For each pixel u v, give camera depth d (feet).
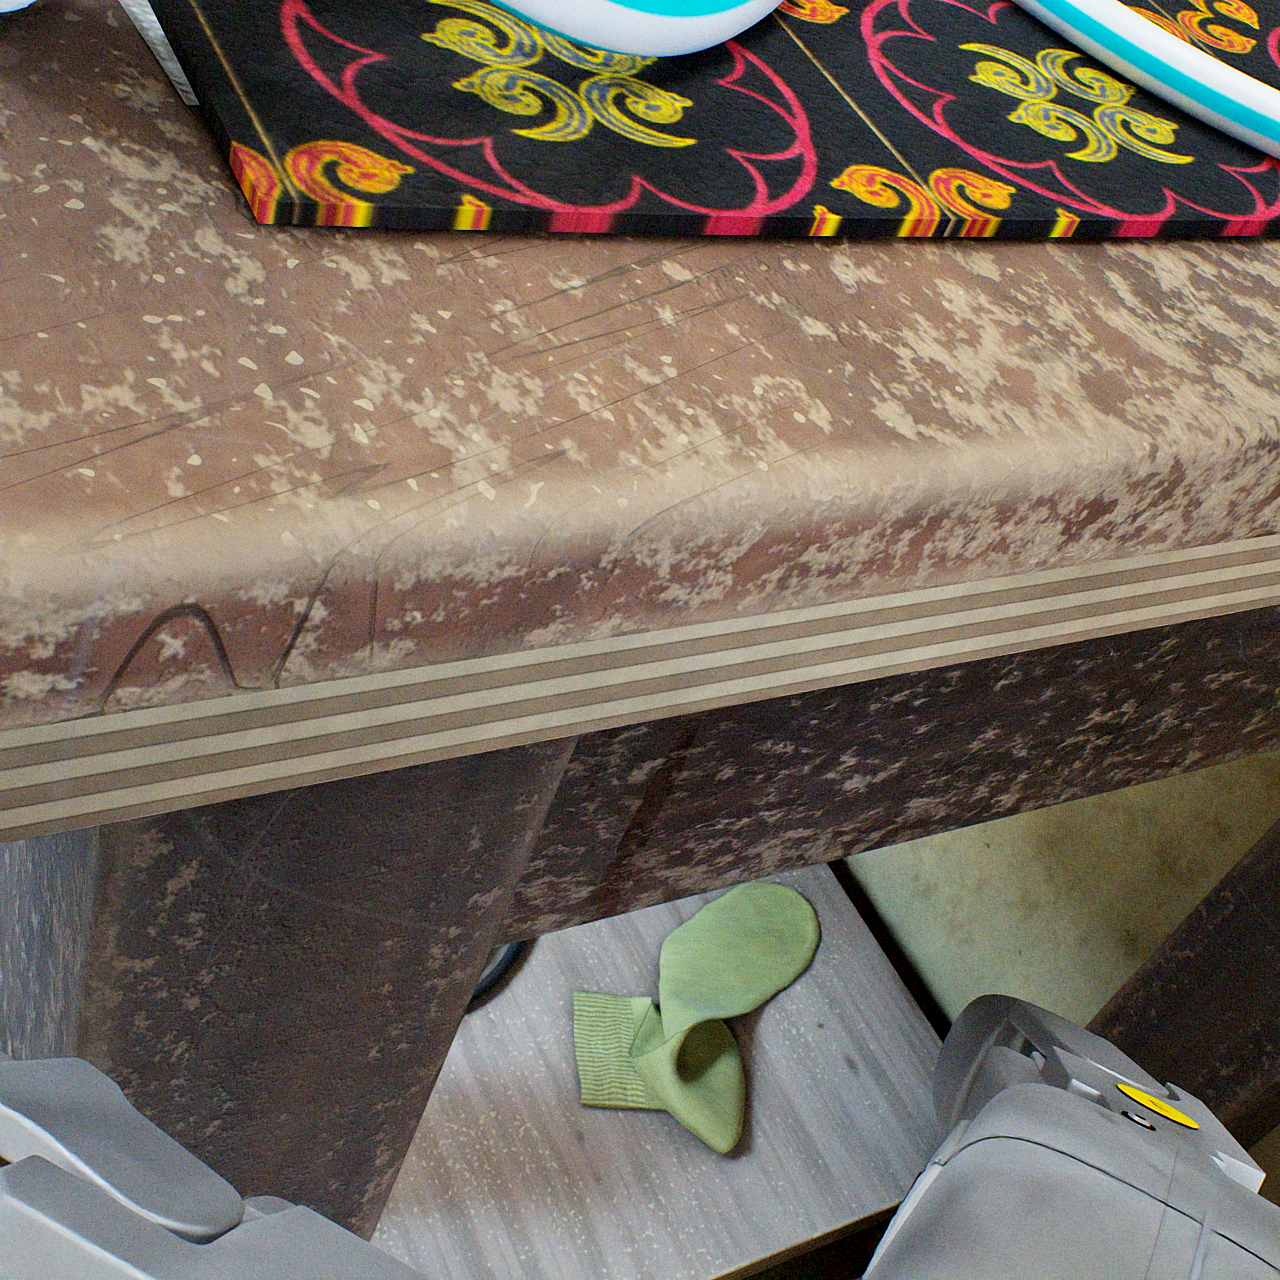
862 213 0.572
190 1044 0.744
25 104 0.480
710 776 0.863
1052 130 0.670
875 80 0.653
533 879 0.860
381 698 0.468
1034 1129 0.460
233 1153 0.849
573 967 2.656
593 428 0.454
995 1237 0.395
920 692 0.900
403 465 0.418
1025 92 0.689
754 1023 2.686
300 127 0.499
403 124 0.519
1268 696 1.139
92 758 0.432
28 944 0.774
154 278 0.441
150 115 0.496
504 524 0.418
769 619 0.532
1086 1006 2.652
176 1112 0.787
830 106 0.624
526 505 0.423
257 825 0.639
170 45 0.523
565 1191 2.382
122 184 0.467
